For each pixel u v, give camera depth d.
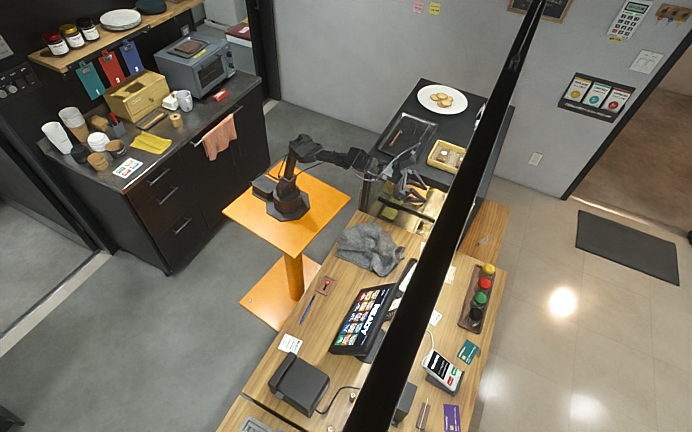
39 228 2.673
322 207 1.731
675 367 2.277
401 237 1.671
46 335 2.198
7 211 2.754
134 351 2.167
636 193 3.230
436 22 2.605
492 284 1.524
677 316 2.497
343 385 1.264
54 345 2.164
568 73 2.449
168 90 2.198
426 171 1.447
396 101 3.211
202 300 2.392
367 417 0.236
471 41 2.587
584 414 2.080
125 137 1.997
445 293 1.505
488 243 2.025
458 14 2.504
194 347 2.201
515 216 2.986
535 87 2.606
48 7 1.673
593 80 2.410
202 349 2.196
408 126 1.611
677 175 3.408
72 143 1.946
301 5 2.981
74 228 2.358
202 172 2.290
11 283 2.395
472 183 0.374
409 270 1.559
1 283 2.392
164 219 2.138
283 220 1.661
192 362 2.146
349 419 0.235
